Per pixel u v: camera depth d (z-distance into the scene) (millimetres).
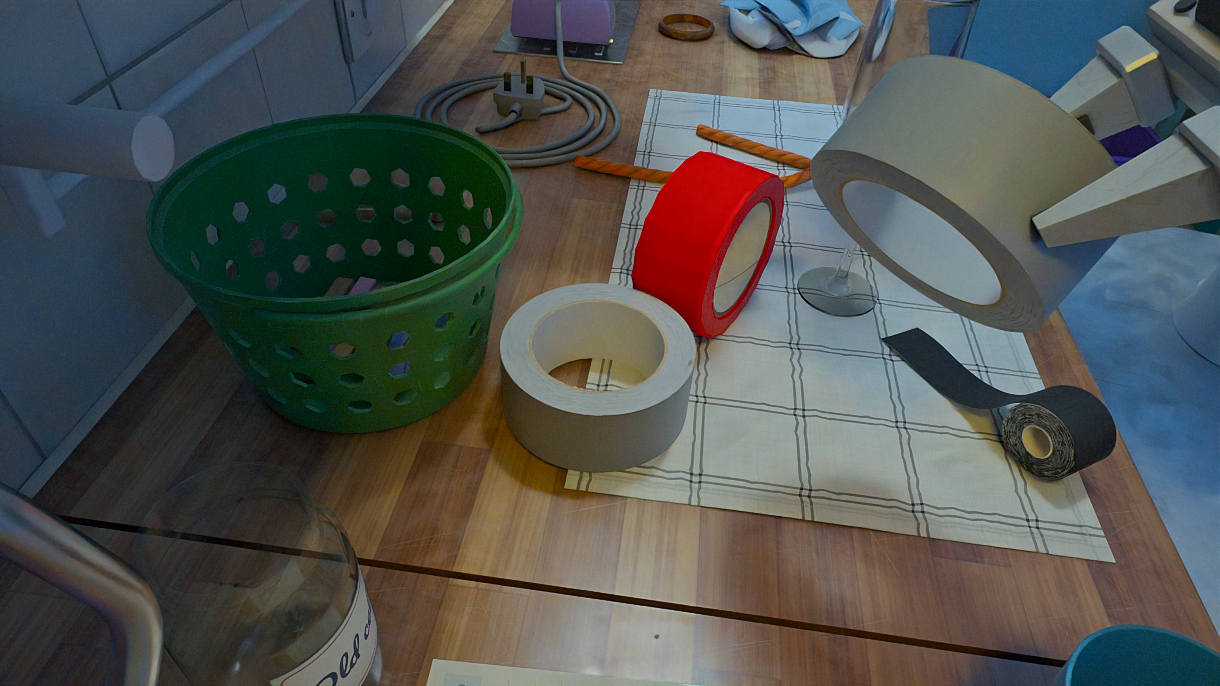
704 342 524
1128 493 445
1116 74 273
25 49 378
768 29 904
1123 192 242
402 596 376
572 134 729
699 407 478
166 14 475
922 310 562
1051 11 2185
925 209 359
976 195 265
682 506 424
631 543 405
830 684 354
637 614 375
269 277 557
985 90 272
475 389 483
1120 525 428
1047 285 277
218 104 538
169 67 483
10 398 395
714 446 455
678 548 404
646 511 420
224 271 465
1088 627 381
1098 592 396
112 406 459
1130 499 442
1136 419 702
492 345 514
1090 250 281
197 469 427
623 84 834
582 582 387
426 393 443
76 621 360
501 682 347
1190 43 252
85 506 406
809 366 510
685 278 463
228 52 485
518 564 392
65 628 357
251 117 580
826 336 535
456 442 450
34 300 402
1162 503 632
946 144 271
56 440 428
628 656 359
